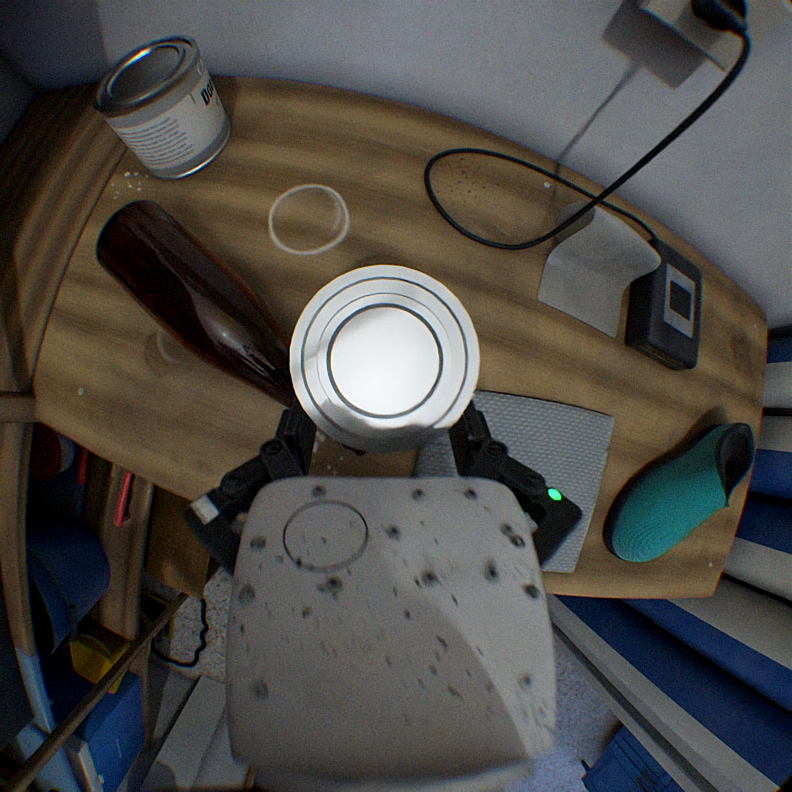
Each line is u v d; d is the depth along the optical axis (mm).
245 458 285
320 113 303
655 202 314
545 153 326
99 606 575
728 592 332
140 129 201
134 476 605
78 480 567
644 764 796
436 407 167
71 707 390
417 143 311
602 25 147
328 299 153
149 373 279
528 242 316
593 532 311
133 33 208
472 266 309
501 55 218
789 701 131
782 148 140
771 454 329
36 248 267
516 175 319
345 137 304
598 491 308
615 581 312
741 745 148
